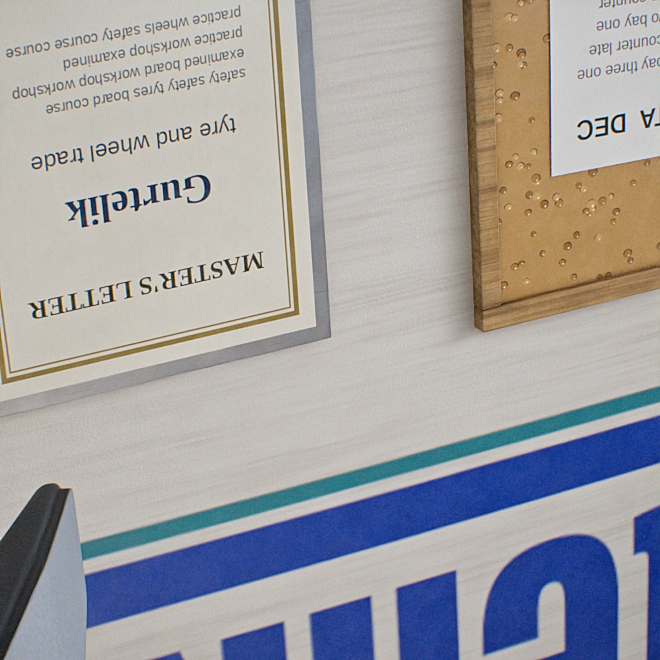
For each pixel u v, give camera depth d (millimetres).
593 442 1901
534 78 1722
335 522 1796
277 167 1638
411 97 1688
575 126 1756
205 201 1618
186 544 1734
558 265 1798
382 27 1654
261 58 1599
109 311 1612
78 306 1598
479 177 1723
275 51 1602
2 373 1587
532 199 1762
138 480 1691
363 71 1660
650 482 1952
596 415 1892
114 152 1568
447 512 1849
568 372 1860
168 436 1690
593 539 1942
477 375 1814
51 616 157
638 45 1758
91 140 1556
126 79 1552
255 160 1626
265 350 1690
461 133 1722
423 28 1672
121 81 1551
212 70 1583
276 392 1724
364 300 1734
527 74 1717
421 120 1700
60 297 1588
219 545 1749
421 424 1804
